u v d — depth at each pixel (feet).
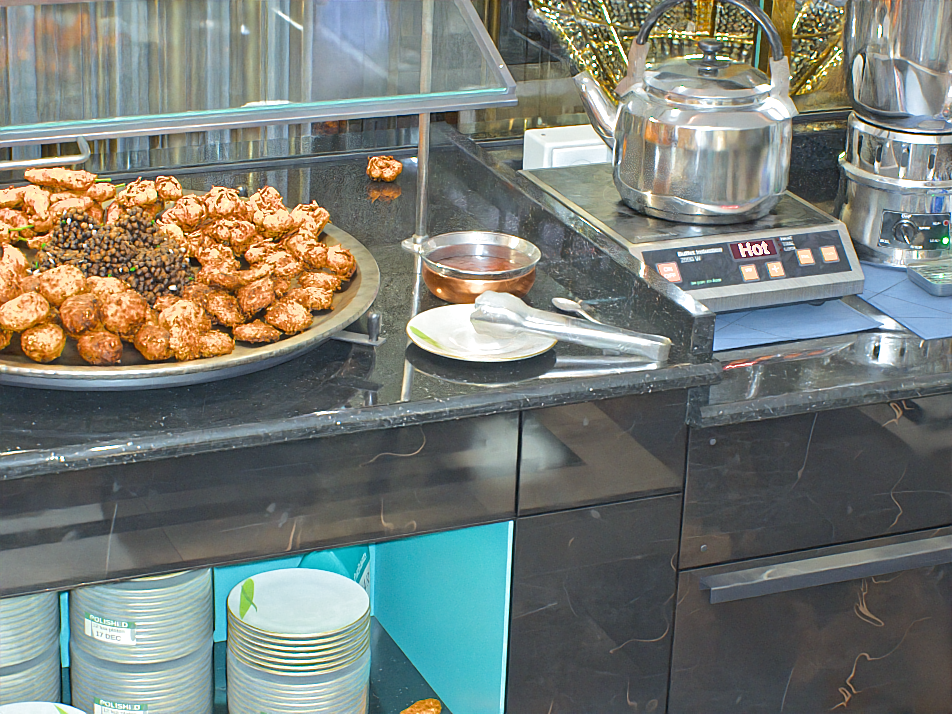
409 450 8.634
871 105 10.350
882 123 10.377
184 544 8.400
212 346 8.369
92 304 8.305
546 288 9.583
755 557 9.484
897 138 10.349
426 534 9.762
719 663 9.588
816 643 9.758
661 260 9.669
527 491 8.908
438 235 10.137
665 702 9.549
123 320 8.301
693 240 9.764
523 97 23.565
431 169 11.002
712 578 9.385
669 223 9.941
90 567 8.282
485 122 11.755
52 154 16.661
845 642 9.820
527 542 8.992
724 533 9.358
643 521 9.177
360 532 8.677
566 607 9.177
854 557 9.608
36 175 9.526
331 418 8.318
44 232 9.484
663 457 9.105
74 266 8.787
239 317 8.592
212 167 10.832
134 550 8.328
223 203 9.312
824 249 9.947
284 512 8.517
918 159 10.353
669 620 9.405
